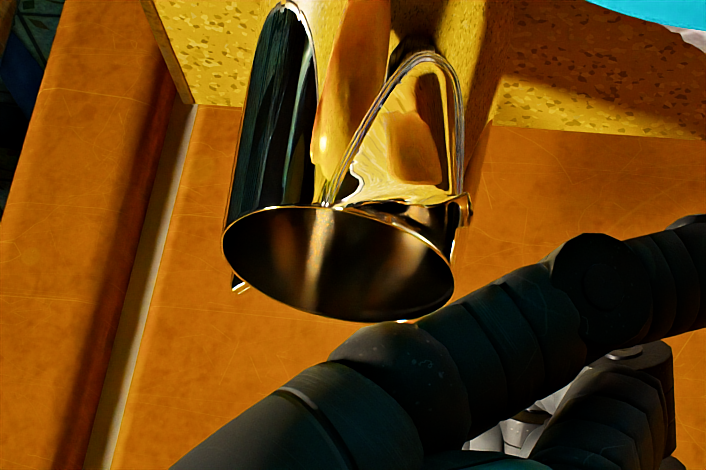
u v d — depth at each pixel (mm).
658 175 558
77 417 555
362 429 221
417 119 421
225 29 533
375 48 433
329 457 216
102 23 623
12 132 2367
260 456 215
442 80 431
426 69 432
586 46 505
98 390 566
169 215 595
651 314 252
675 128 535
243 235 463
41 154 600
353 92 428
